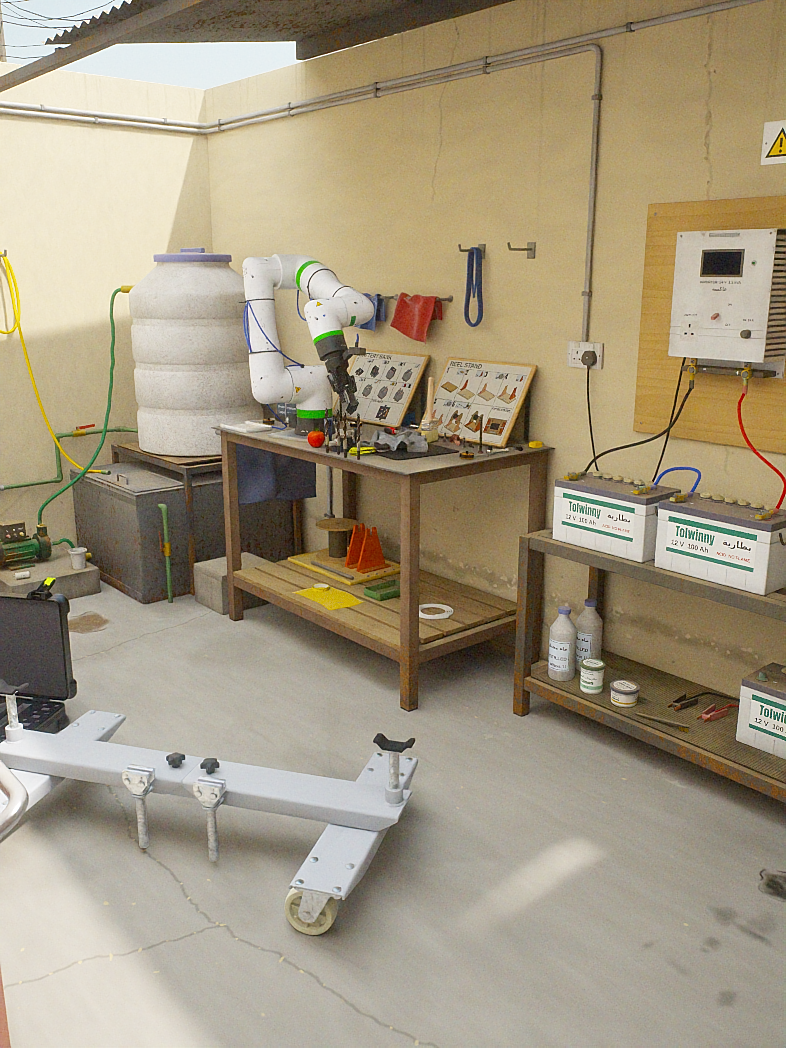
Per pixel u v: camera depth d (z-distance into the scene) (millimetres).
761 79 2572
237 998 1905
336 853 2129
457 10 3303
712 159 2718
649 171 2879
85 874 2298
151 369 4265
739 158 2656
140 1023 1842
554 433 3339
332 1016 1859
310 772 2767
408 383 3754
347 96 3882
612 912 2161
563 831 2474
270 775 2363
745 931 2098
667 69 2778
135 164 4538
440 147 3530
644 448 3061
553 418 3331
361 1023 1842
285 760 2835
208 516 4285
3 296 4267
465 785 2696
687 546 2550
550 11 3056
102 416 4681
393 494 4087
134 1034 1816
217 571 4048
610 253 3036
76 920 2135
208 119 4709
